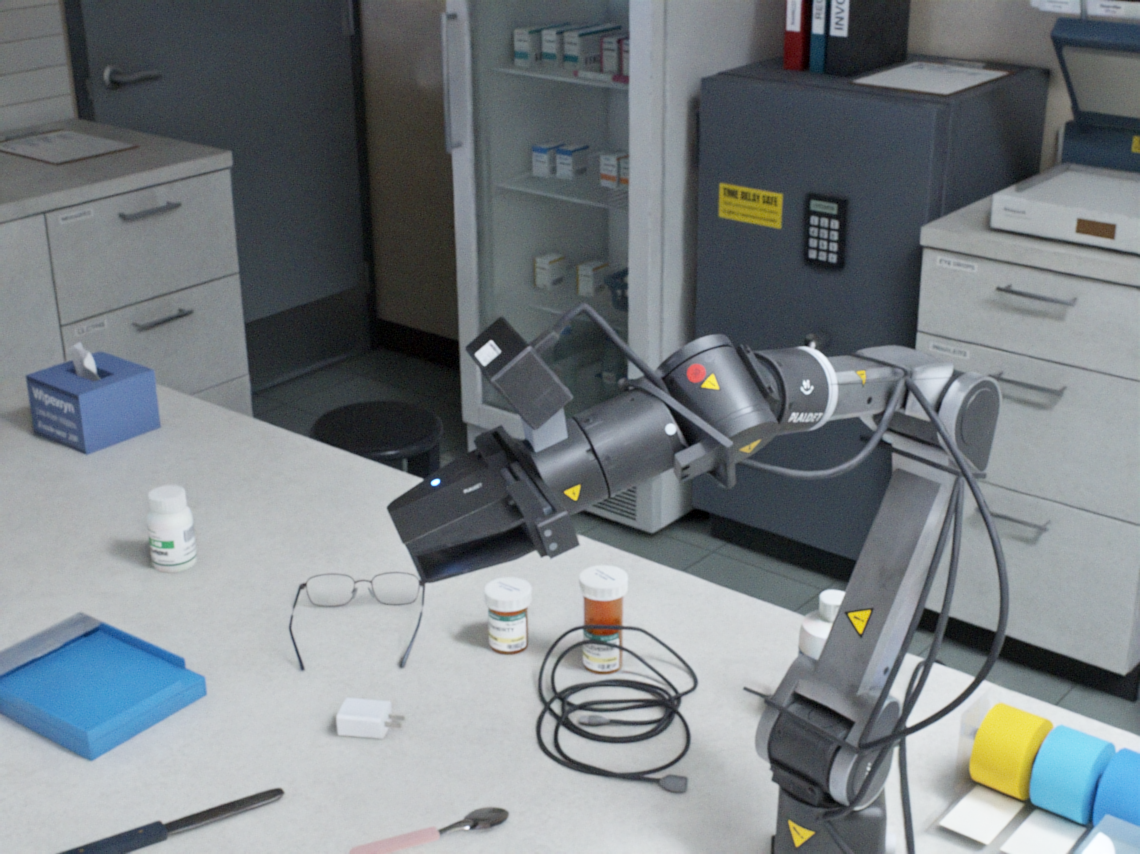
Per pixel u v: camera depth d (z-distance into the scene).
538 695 1.572
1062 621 3.174
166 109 4.317
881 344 3.356
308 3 4.608
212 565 1.831
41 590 1.780
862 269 3.329
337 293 4.970
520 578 1.795
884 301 3.319
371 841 1.364
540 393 0.977
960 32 3.593
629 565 1.821
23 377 2.392
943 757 1.469
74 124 4.030
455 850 1.352
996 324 3.067
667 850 1.349
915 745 1.487
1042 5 3.221
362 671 1.616
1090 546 3.084
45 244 3.429
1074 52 2.944
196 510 1.965
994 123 3.327
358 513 1.952
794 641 1.662
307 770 1.460
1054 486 3.094
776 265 3.464
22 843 1.366
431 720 1.533
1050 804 1.344
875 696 1.234
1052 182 3.096
